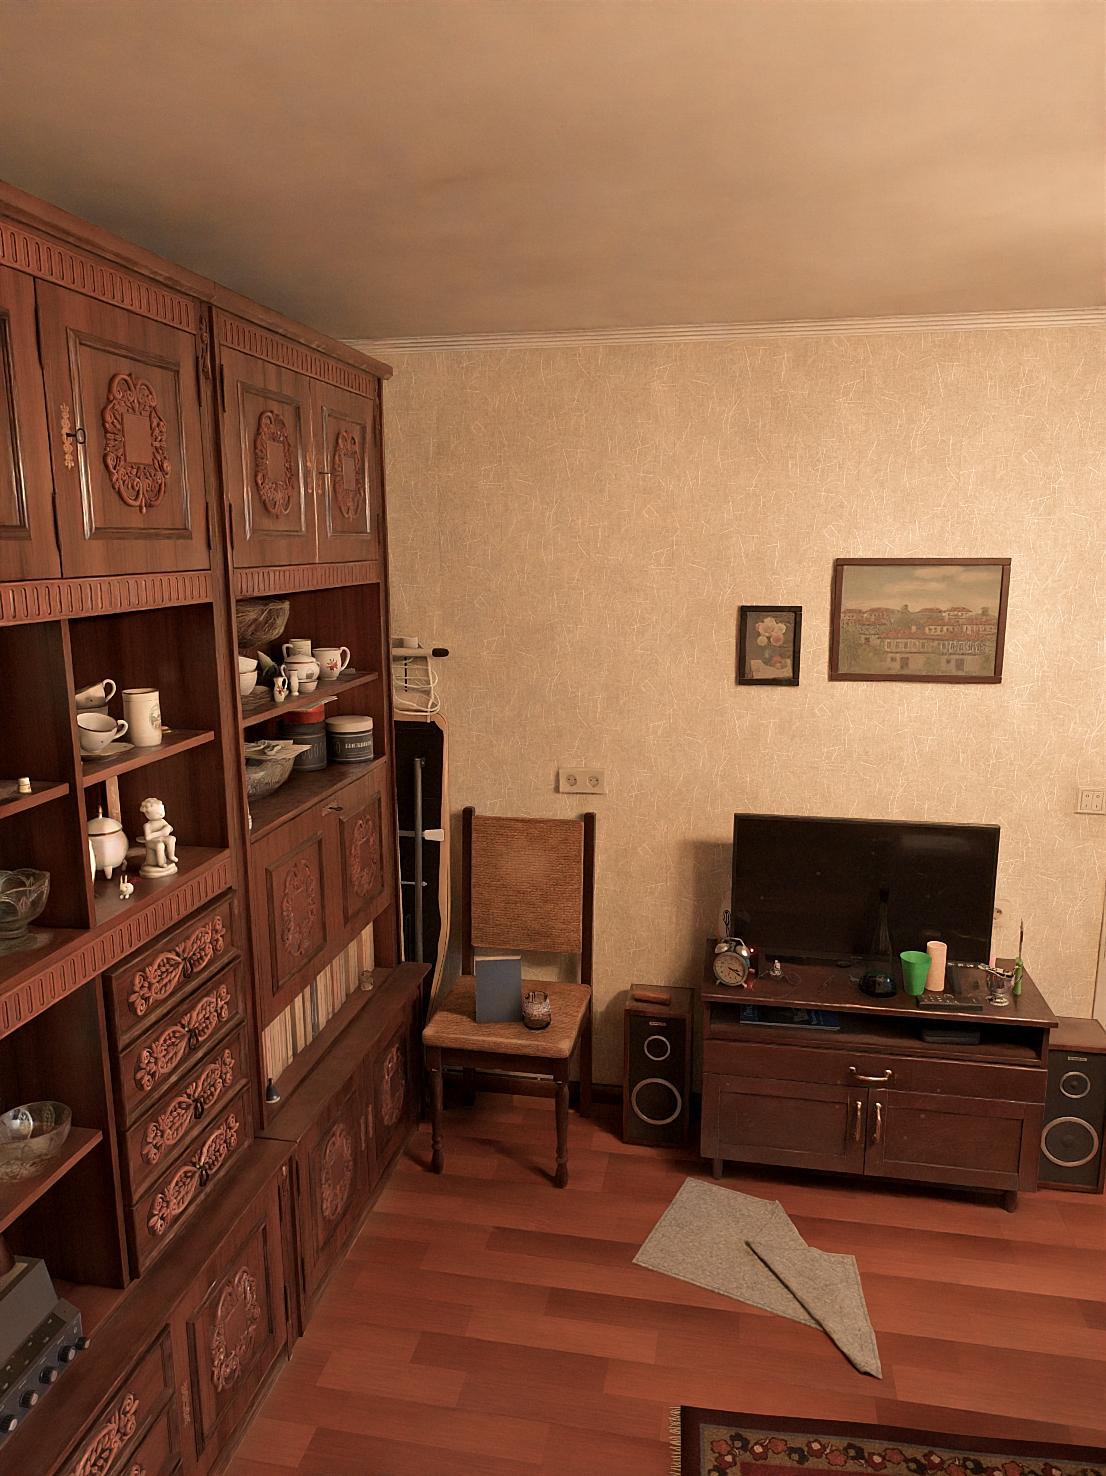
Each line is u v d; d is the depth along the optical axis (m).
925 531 2.950
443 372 3.125
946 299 2.642
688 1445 2.151
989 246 2.162
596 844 3.317
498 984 2.995
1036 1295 2.584
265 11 1.189
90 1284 1.855
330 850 2.694
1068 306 2.729
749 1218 2.876
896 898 2.934
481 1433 2.192
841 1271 2.666
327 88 1.392
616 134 1.555
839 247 2.165
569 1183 3.041
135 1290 1.862
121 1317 1.798
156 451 1.847
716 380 2.981
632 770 3.248
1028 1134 2.799
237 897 2.172
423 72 1.346
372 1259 2.724
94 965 1.722
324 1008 2.833
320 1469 2.109
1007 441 2.865
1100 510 2.854
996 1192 2.991
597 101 1.437
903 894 2.928
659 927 3.329
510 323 2.913
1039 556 2.905
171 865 1.995
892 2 1.175
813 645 3.070
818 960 3.106
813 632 3.063
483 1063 2.986
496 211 1.917
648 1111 3.207
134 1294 1.853
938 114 1.486
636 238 2.094
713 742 3.182
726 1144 2.974
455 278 2.408
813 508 2.996
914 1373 2.345
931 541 2.952
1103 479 2.838
